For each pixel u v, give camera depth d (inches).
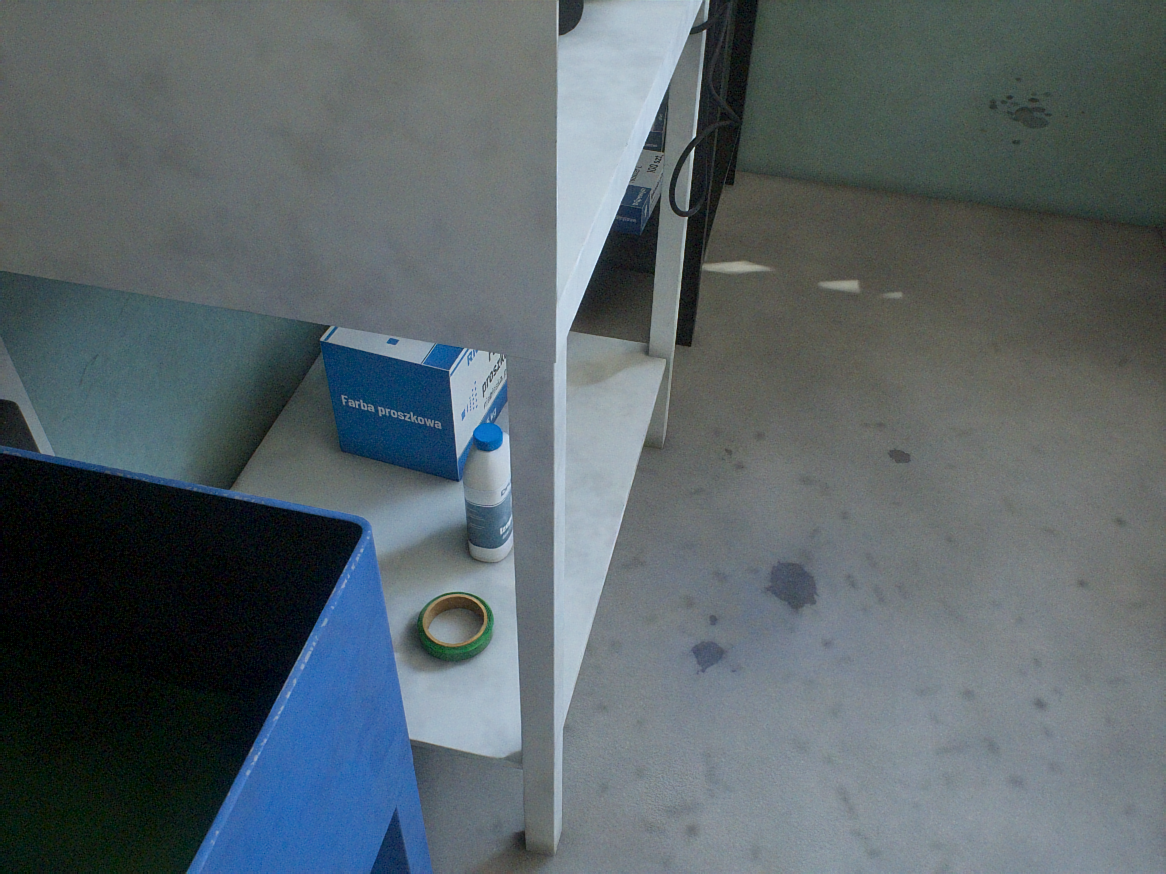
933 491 74.90
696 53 57.03
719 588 68.23
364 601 25.79
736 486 74.89
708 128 57.27
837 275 94.01
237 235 31.57
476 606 55.51
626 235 85.53
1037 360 85.83
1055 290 92.99
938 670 64.00
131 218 32.10
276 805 22.53
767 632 65.79
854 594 68.09
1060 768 59.42
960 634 65.96
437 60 26.25
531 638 42.24
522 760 49.07
